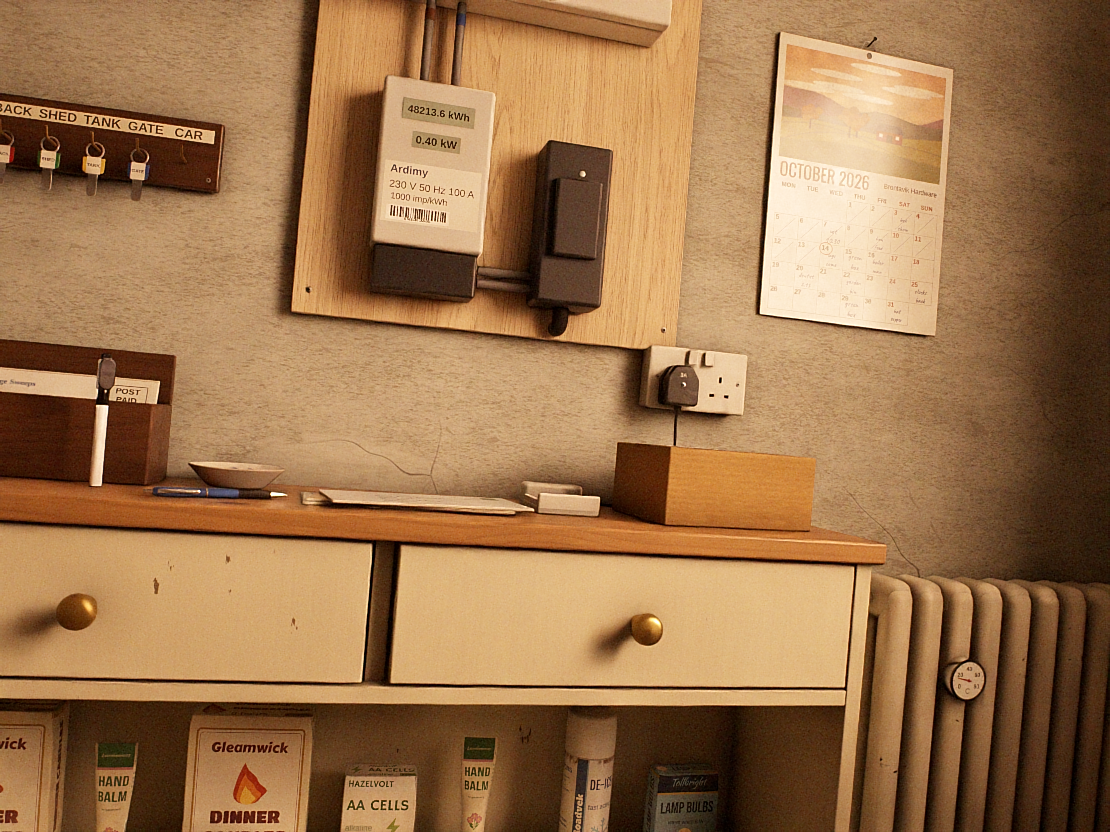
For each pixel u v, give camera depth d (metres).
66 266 1.030
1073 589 1.238
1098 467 1.386
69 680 0.779
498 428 1.152
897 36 1.295
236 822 0.969
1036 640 1.216
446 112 1.058
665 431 1.210
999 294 1.343
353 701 0.838
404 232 1.048
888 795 1.152
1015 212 1.351
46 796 0.926
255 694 0.816
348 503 0.890
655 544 0.898
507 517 0.912
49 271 1.026
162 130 1.036
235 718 0.969
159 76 1.049
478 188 1.068
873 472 1.291
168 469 1.059
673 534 0.903
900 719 1.157
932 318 1.304
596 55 1.163
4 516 0.753
